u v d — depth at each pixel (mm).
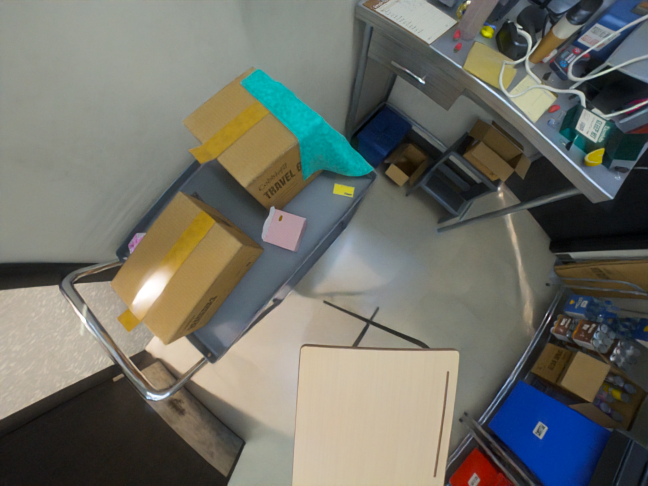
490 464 865
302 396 500
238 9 301
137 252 330
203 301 343
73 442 614
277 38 407
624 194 816
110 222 391
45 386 1123
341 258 1279
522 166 761
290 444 1119
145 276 325
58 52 197
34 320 1180
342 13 482
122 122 290
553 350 1017
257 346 1200
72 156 261
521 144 796
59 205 285
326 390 503
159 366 1121
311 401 499
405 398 502
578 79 425
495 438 1104
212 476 812
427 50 473
